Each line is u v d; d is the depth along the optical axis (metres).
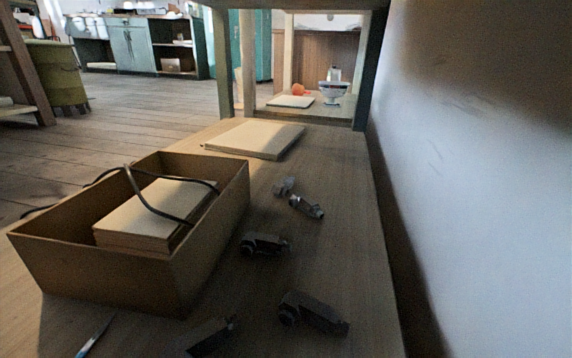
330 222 0.418
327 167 0.622
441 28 0.421
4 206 0.746
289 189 0.513
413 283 0.383
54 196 0.806
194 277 0.266
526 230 0.183
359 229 0.404
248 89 1.078
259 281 0.304
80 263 0.239
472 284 0.238
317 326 0.241
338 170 0.608
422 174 0.412
